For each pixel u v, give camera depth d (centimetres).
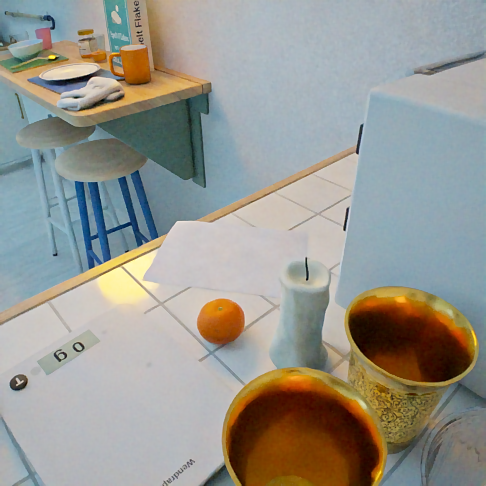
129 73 118.6
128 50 114.6
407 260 37.2
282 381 27.9
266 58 101.9
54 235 221.8
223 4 105.1
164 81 122.5
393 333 36.1
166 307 49.8
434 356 34.2
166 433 35.1
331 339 45.3
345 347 44.4
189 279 53.6
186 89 116.8
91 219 234.0
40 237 220.5
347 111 90.6
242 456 26.9
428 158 31.8
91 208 209.9
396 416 30.7
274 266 55.4
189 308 49.4
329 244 59.4
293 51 94.9
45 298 51.3
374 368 27.9
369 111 34.0
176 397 37.8
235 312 43.9
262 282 52.9
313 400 28.3
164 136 131.3
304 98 98.0
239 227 63.2
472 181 29.9
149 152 130.1
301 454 31.9
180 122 133.1
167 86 118.3
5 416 36.1
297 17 90.1
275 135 110.3
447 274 34.7
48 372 40.2
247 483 29.8
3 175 281.8
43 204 189.0
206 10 110.7
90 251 171.5
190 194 158.3
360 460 25.6
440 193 32.2
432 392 28.3
